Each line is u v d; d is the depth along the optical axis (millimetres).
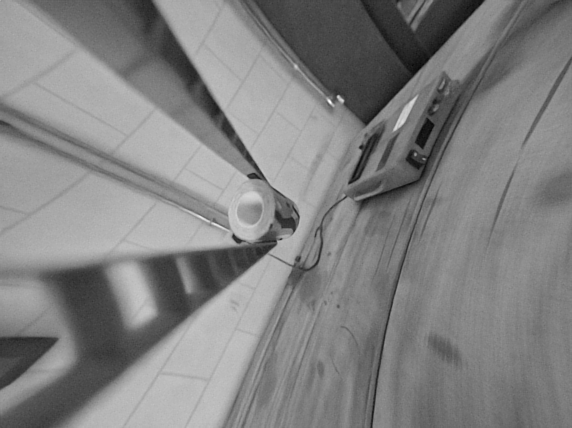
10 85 510
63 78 536
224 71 680
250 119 698
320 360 292
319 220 680
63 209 502
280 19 738
